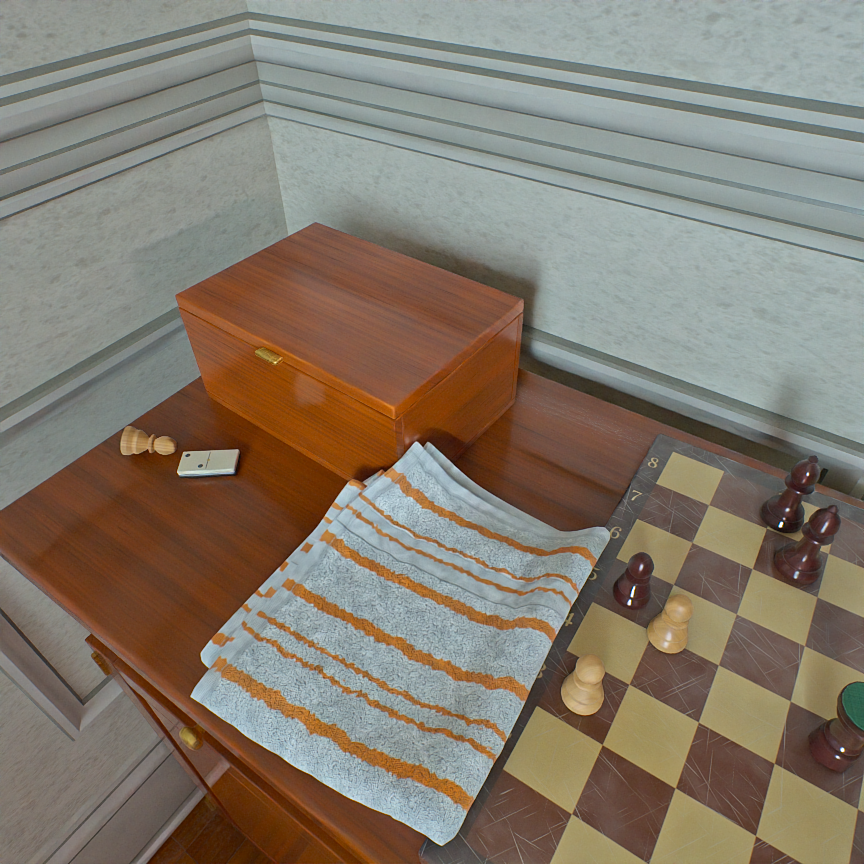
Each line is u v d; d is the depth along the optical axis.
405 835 0.353
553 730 0.376
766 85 0.439
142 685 0.604
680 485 0.511
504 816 0.344
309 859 0.645
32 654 0.729
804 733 0.373
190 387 0.634
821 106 0.423
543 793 0.352
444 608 0.435
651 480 0.515
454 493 0.506
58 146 0.537
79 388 0.641
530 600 0.422
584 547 0.446
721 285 0.537
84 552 0.493
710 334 0.568
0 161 0.506
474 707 0.375
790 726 0.376
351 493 0.483
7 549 0.496
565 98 0.493
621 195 0.529
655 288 0.572
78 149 0.550
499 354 0.537
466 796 0.338
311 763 0.367
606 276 0.593
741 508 0.493
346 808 0.363
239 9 0.642
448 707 0.381
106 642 0.447
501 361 0.546
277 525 0.508
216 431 0.587
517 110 0.525
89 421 0.682
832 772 0.357
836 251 0.463
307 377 0.485
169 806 1.066
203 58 0.600
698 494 0.504
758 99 0.437
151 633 0.443
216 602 0.459
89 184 0.577
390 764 0.358
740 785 0.353
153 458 0.564
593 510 0.514
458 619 0.429
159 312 0.702
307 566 0.457
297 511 0.518
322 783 0.372
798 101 0.429
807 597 0.437
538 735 0.374
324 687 0.396
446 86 0.543
